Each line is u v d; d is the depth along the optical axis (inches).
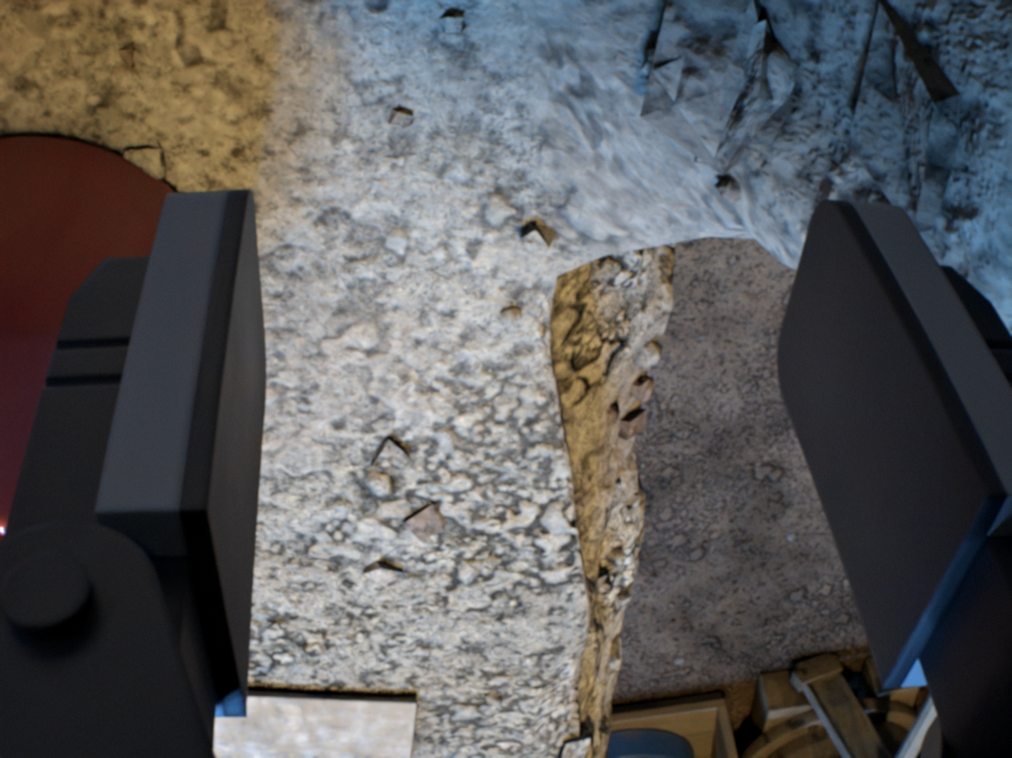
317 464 10.91
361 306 9.47
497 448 10.86
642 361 14.14
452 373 10.11
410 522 11.50
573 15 7.20
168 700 2.14
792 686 81.87
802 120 6.48
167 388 2.77
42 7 7.15
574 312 12.45
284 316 9.51
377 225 8.86
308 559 11.92
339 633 12.90
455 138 8.30
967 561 2.84
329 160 8.38
